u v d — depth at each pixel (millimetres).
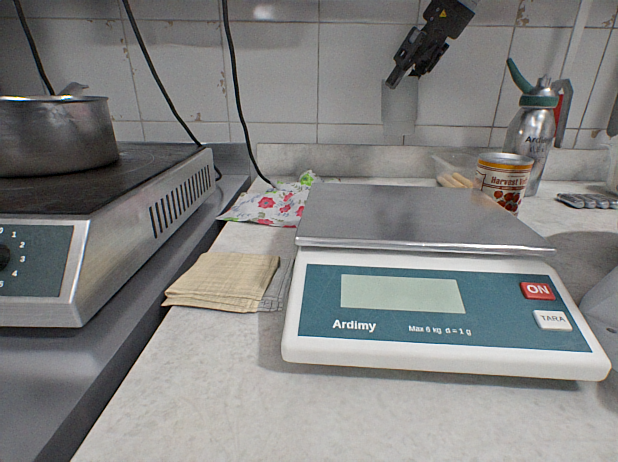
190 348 277
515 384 247
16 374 249
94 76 743
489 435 211
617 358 258
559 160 791
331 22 698
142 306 328
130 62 731
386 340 241
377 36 708
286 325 254
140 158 500
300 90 753
